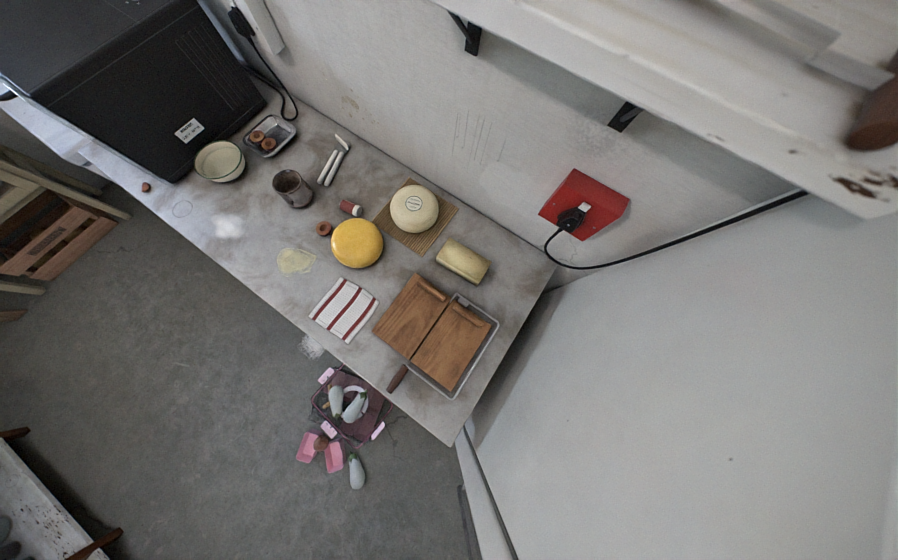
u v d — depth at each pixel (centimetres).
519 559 32.3
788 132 13.3
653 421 27.5
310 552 125.3
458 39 41.2
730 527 17.9
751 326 24.5
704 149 33.9
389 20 45.7
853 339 18.1
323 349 151.7
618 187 45.6
